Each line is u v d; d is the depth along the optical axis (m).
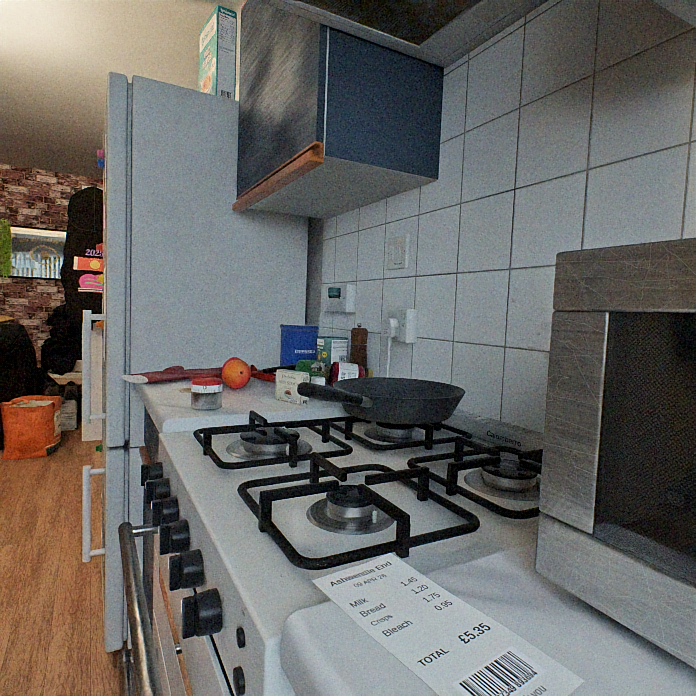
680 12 0.483
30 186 4.538
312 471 0.624
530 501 0.601
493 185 0.958
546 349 0.846
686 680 0.279
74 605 1.750
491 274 0.963
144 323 1.436
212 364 1.543
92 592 1.833
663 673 0.284
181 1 1.959
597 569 0.319
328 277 1.624
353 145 0.999
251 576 0.408
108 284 1.384
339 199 1.340
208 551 0.490
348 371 1.213
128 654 0.796
